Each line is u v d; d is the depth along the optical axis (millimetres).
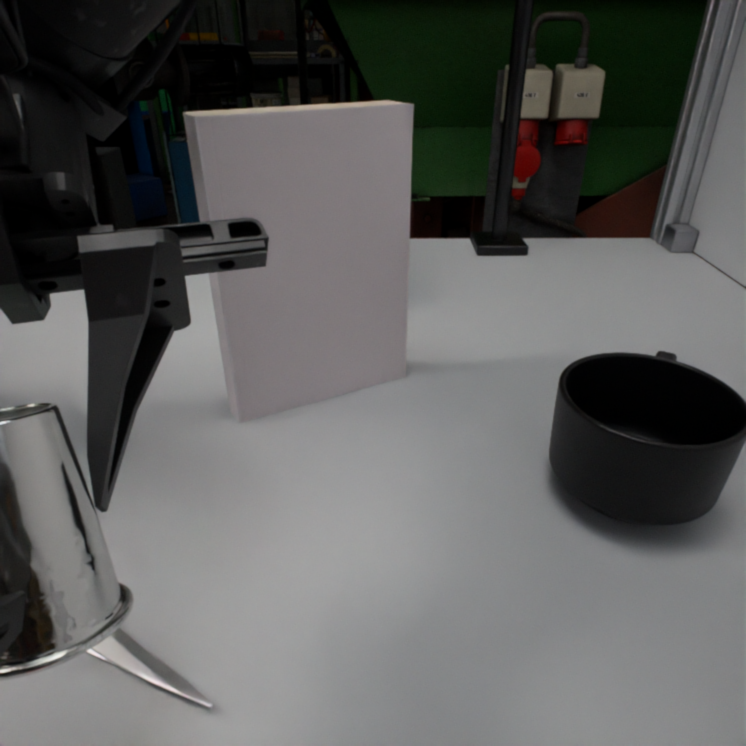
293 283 353
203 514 308
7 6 156
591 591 264
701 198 663
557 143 1224
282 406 392
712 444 253
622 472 267
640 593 263
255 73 4037
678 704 220
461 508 311
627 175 1456
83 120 224
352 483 329
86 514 158
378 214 360
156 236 176
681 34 1204
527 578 271
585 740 208
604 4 1152
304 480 332
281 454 353
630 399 337
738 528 298
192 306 548
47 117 196
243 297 342
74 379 431
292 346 373
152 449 357
